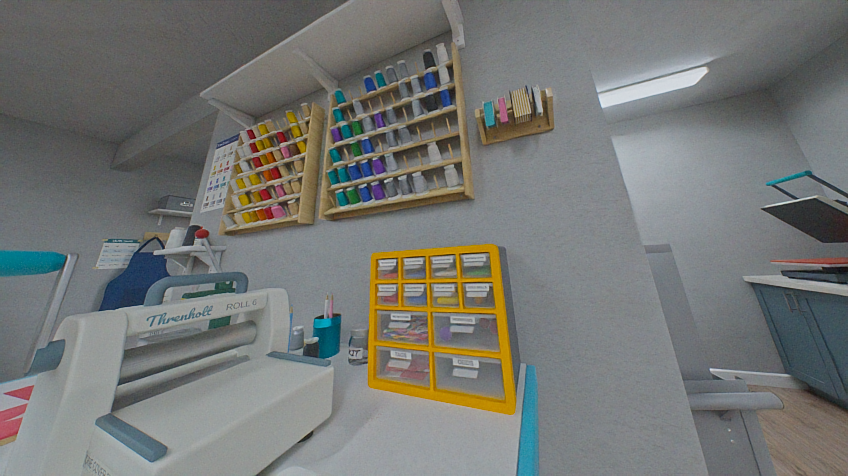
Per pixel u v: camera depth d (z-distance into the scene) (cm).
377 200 68.9
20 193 173.4
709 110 210.7
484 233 58.4
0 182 166.9
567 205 52.3
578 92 57.3
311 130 89.9
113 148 218.7
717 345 174.3
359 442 29.3
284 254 86.7
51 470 20.9
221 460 21.5
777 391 152.7
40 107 168.1
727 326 174.6
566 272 49.3
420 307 42.1
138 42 126.1
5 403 42.2
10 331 162.0
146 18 114.3
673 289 60.7
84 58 132.8
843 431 117.1
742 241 182.2
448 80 69.0
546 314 48.9
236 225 100.3
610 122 239.7
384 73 88.6
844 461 101.5
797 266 167.2
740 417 51.4
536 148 58.2
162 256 233.4
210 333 36.4
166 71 145.9
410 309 42.4
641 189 217.7
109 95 161.9
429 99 67.4
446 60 71.4
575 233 50.3
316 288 76.4
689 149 210.0
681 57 159.3
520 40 67.7
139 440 20.1
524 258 53.2
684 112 218.2
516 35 68.7
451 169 58.7
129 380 28.5
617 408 41.0
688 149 210.3
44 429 22.2
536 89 52.6
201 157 260.9
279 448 26.1
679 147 213.4
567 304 47.8
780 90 188.1
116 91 158.8
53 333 176.9
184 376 33.7
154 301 31.8
